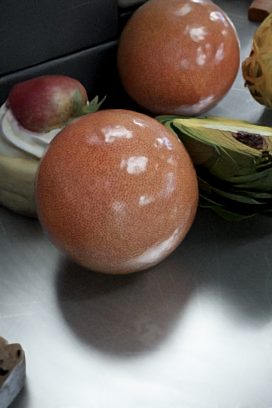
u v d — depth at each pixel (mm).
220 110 445
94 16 413
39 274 333
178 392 278
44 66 414
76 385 282
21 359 270
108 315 311
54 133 345
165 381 282
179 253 341
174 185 284
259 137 346
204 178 350
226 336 299
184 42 376
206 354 292
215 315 309
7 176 350
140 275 330
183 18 378
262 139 338
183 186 289
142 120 294
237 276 328
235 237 349
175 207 286
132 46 390
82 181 276
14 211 367
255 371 285
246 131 351
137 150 279
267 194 304
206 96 395
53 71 420
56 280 329
